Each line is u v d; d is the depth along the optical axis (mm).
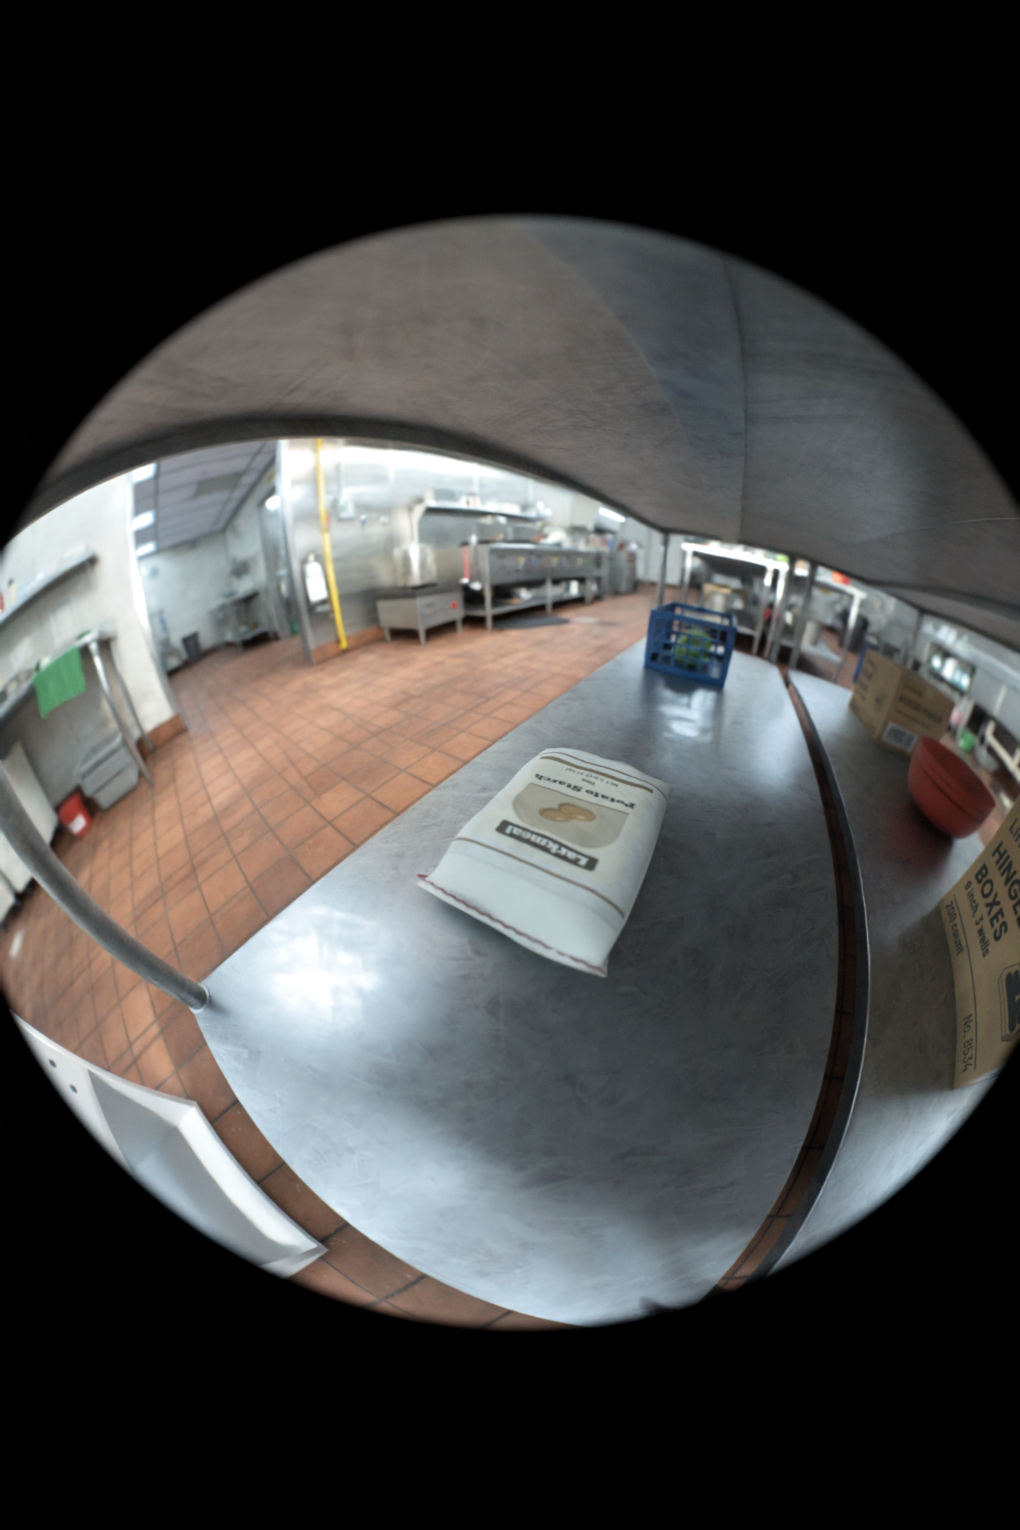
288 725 1456
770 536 891
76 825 627
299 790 1021
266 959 324
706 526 1088
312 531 1825
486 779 653
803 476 273
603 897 347
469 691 1659
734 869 449
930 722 579
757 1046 230
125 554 685
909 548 273
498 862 387
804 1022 233
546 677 1802
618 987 325
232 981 283
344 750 1229
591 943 321
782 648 3003
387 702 1595
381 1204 100
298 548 1805
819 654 1994
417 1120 196
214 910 597
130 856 669
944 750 462
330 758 1184
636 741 762
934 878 318
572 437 371
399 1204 105
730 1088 198
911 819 467
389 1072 238
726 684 1112
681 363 102
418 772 1096
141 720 1224
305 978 315
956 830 333
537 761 562
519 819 444
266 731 1420
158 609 3232
